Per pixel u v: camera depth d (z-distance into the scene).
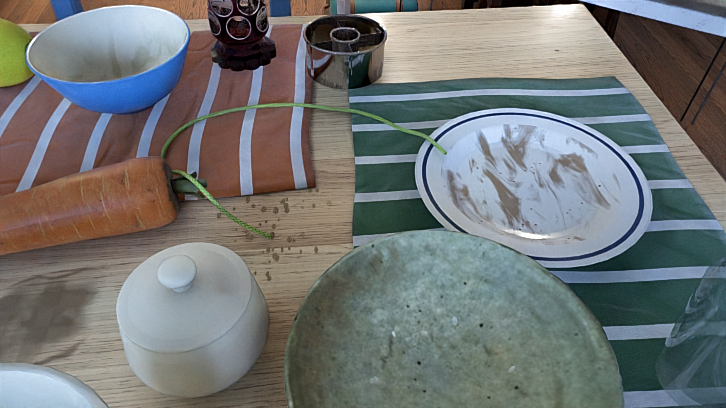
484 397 0.341
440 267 0.389
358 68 0.592
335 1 1.971
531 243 0.433
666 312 0.407
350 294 0.371
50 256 0.446
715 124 1.799
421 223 0.468
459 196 0.480
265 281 0.428
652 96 0.604
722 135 1.760
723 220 0.475
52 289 0.423
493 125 0.539
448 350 0.365
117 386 0.368
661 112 0.583
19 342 0.391
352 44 0.603
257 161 0.523
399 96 0.599
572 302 0.355
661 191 0.495
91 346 0.389
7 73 0.578
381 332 0.366
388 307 0.376
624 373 0.373
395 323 0.372
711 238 0.456
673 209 0.479
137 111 0.576
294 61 0.649
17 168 0.516
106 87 0.504
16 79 0.590
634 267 0.436
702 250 0.447
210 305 0.320
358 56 0.582
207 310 0.318
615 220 0.450
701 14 0.854
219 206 0.449
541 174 0.504
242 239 0.459
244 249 0.451
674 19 0.879
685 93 1.923
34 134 0.553
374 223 0.467
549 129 0.534
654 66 2.045
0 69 0.571
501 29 0.709
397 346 0.364
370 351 0.356
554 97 0.597
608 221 0.450
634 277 0.430
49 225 0.417
